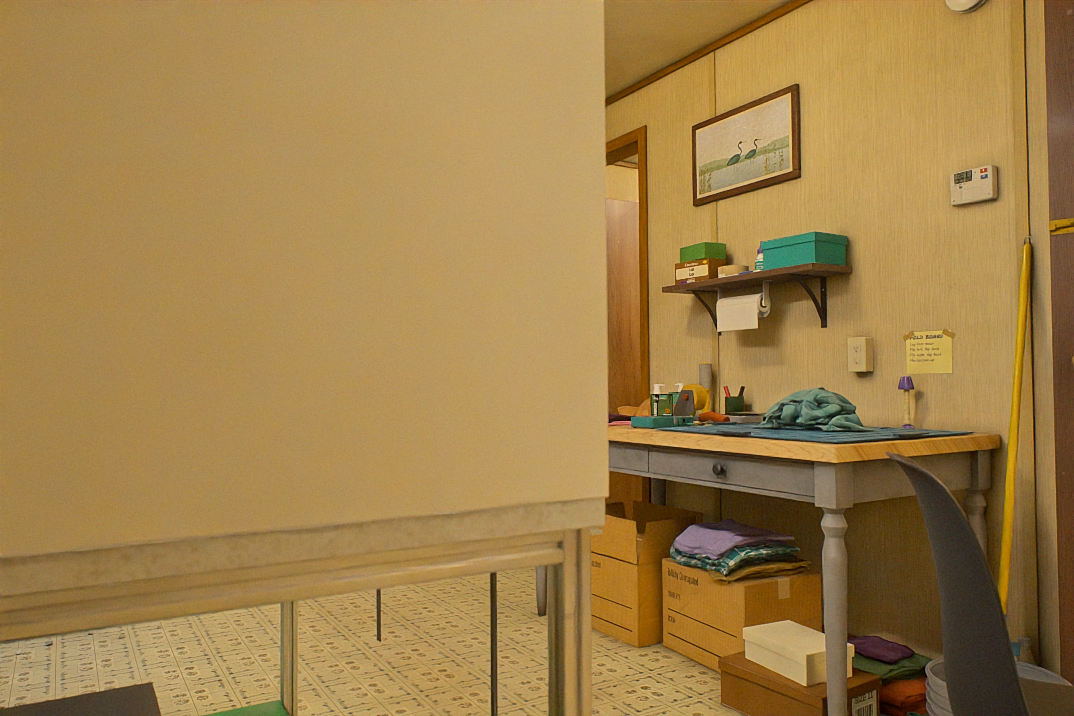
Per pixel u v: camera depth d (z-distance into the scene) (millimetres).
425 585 3605
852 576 2684
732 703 2225
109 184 550
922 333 2471
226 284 587
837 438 2042
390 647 2764
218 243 585
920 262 2480
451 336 678
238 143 594
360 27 645
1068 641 1989
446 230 679
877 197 2612
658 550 2796
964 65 2363
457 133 686
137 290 557
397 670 2543
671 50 3332
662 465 2498
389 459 648
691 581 2623
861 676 2116
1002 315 2262
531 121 725
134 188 558
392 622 3052
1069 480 1992
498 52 709
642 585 2757
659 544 2797
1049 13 2036
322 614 3165
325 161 627
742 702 2195
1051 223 2025
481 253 695
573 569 754
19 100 525
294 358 611
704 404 2885
